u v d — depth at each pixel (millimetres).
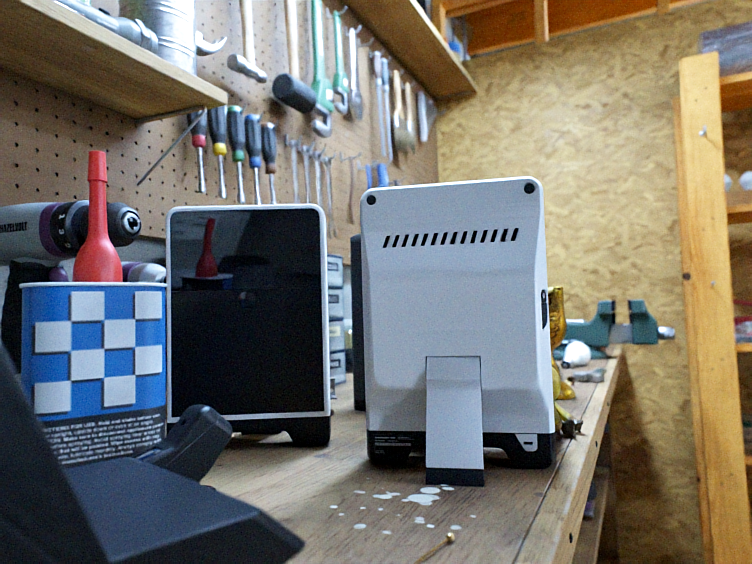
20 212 583
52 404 411
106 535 222
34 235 572
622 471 1949
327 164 1352
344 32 1526
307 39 1344
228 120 1028
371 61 1681
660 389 1910
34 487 184
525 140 2130
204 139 937
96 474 308
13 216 585
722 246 1533
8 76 692
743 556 1491
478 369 471
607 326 1430
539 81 2117
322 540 340
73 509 191
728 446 1511
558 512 376
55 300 416
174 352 576
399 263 498
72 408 417
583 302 2021
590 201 2025
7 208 598
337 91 1389
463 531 347
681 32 1928
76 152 767
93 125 794
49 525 186
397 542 334
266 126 1116
